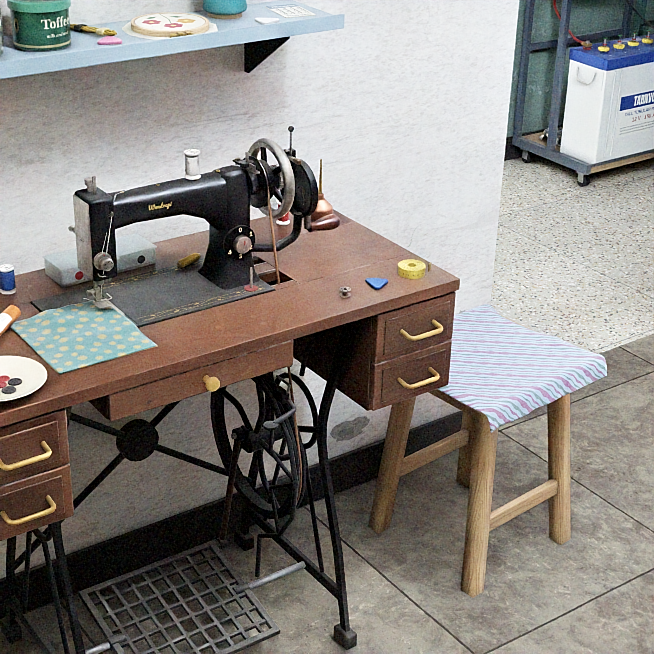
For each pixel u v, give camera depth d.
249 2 2.330
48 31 1.985
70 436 2.476
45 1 1.968
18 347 1.983
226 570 2.522
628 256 4.267
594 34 5.065
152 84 2.279
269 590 2.654
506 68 2.776
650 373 3.540
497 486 3.021
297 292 2.188
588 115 4.736
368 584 2.680
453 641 2.527
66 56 1.968
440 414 3.101
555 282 4.065
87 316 2.072
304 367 2.382
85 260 2.045
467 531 2.619
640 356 3.629
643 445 3.202
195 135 2.374
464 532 2.853
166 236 2.425
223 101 2.381
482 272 2.989
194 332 2.044
